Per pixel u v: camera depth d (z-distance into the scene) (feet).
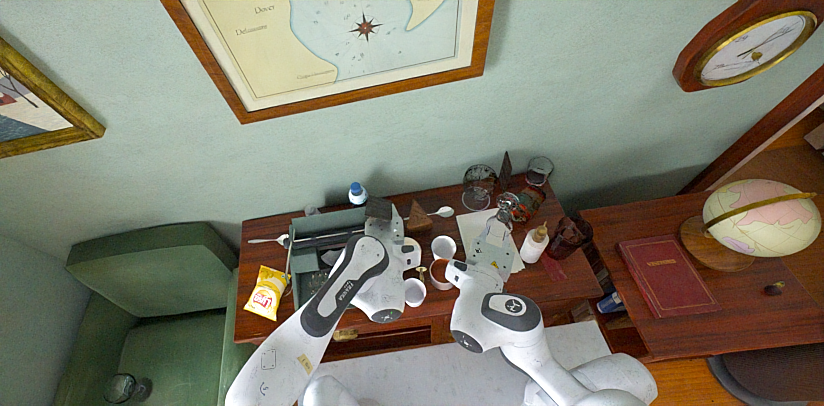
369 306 2.668
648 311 3.725
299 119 3.319
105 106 3.004
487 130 3.674
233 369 4.346
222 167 3.825
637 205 4.321
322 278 4.080
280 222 4.662
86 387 4.711
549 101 3.392
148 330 5.393
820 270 5.340
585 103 3.456
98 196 4.084
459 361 3.842
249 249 4.538
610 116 3.648
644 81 3.276
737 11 2.640
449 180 4.412
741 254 3.771
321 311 2.232
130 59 2.654
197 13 2.346
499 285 2.780
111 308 5.324
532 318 2.394
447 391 3.720
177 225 4.685
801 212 3.081
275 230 4.613
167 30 2.489
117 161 3.603
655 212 4.238
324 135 3.533
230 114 3.196
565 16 2.653
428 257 4.038
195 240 4.560
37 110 2.916
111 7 2.326
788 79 3.409
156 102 3.013
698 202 4.204
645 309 3.739
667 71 3.196
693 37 2.908
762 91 3.521
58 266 5.292
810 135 6.324
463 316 2.586
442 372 3.819
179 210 4.480
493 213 4.150
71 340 5.277
